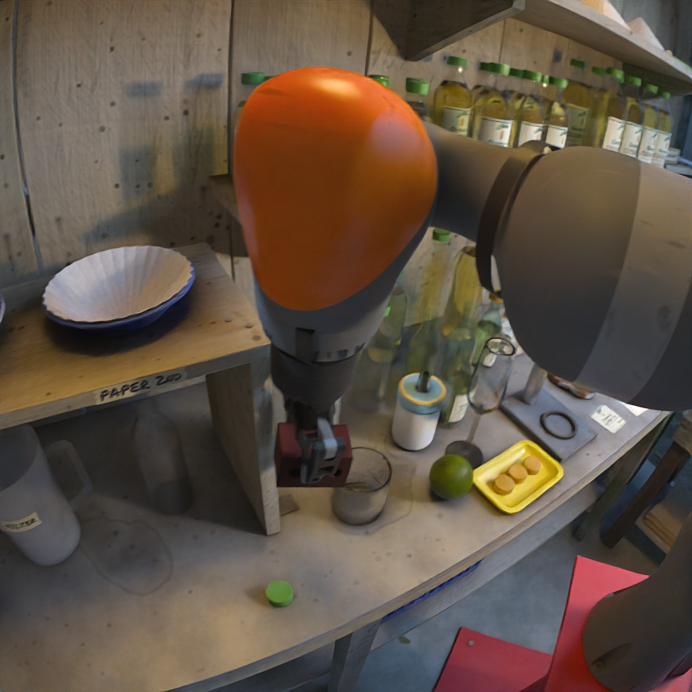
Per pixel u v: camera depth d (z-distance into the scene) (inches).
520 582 57.51
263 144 9.38
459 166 12.62
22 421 13.17
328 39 25.88
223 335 17.52
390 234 10.61
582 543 62.82
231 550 23.76
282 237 10.46
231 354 16.70
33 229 23.40
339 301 11.73
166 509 25.38
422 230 11.62
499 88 34.70
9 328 16.47
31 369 14.59
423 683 45.13
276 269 11.30
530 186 9.19
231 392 22.32
